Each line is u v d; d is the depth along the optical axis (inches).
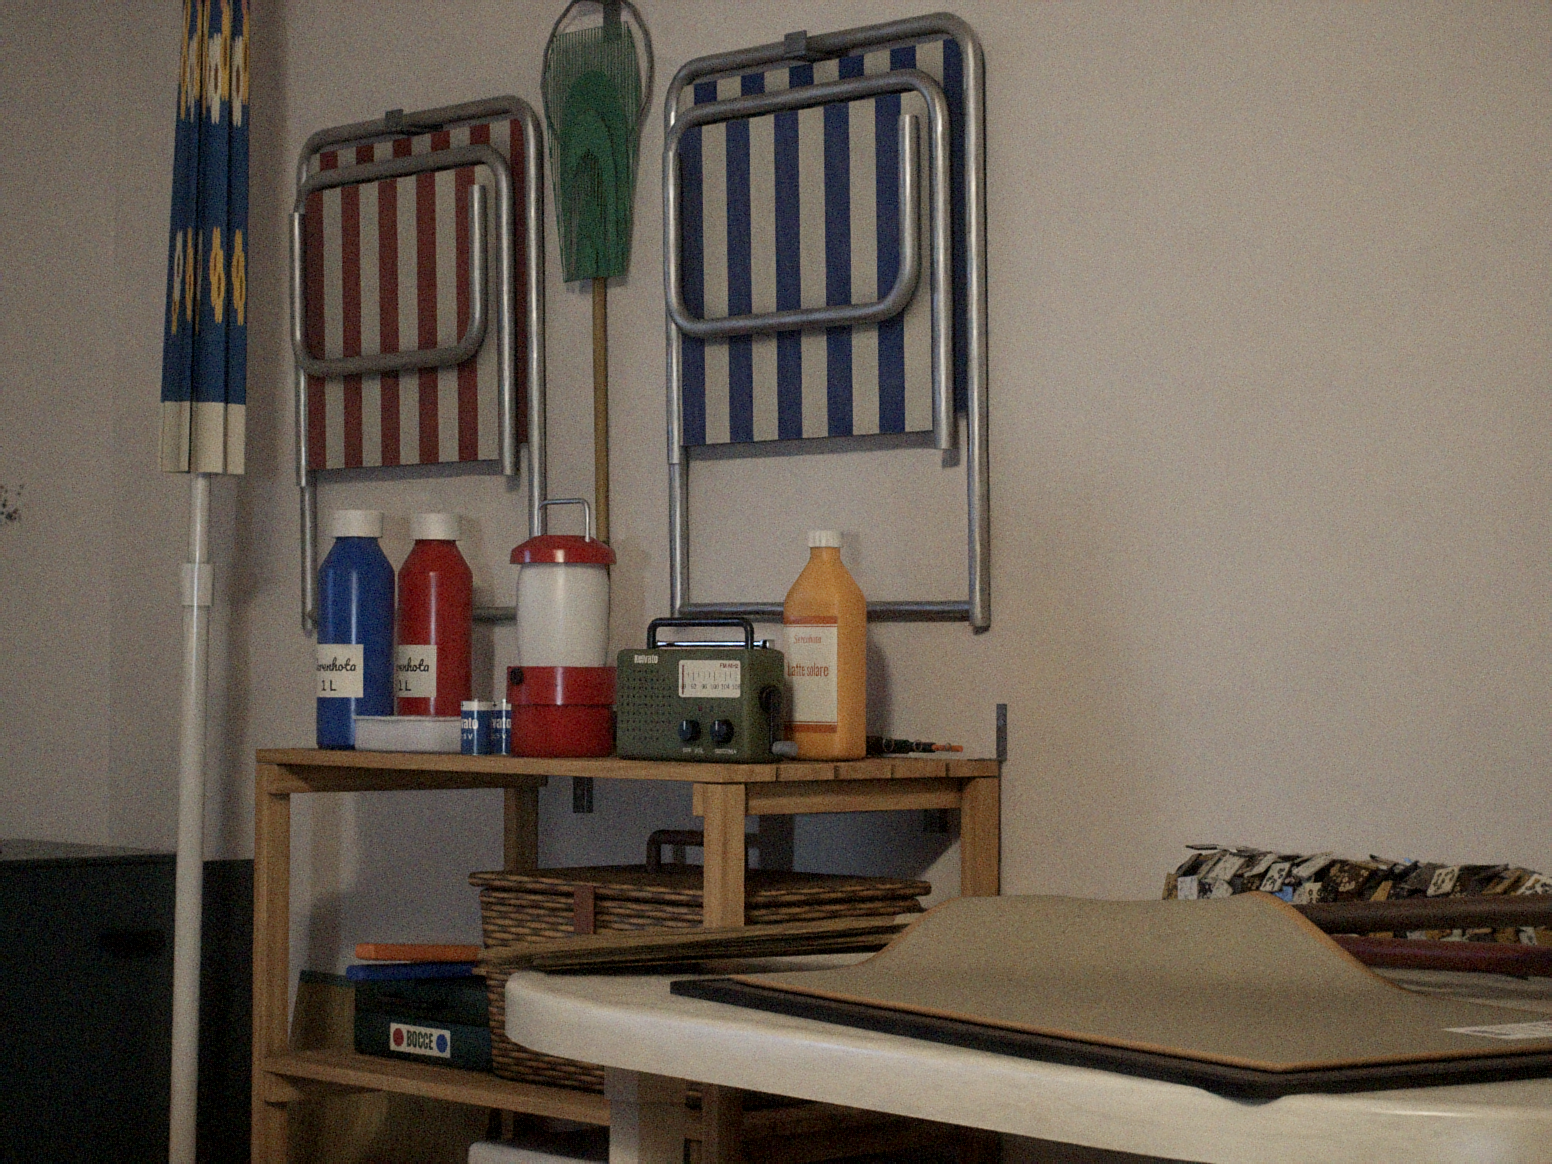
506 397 161.40
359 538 150.98
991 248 141.03
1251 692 130.41
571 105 159.38
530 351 161.37
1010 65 140.46
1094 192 136.90
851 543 146.77
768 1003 99.15
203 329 158.71
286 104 178.82
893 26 143.31
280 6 179.43
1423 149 125.04
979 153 140.18
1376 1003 96.93
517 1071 141.81
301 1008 174.12
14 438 186.33
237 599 181.17
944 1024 92.86
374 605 150.41
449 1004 146.82
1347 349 127.40
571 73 159.44
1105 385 136.24
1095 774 136.18
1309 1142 79.21
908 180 140.24
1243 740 130.65
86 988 168.53
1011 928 106.24
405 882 169.71
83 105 189.66
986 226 141.27
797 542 149.27
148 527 187.72
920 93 141.06
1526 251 121.63
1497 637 122.19
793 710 136.94
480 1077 143.33
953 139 141.19
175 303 158.99
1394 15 126.14
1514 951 103.97
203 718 159.68
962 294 140.88
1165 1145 81.49
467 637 153.87
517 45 164.57
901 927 108.81
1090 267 136.97
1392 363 125.86
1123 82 135.88
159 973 171.48
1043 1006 95.59
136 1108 170.43
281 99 179.17
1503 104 122.50
